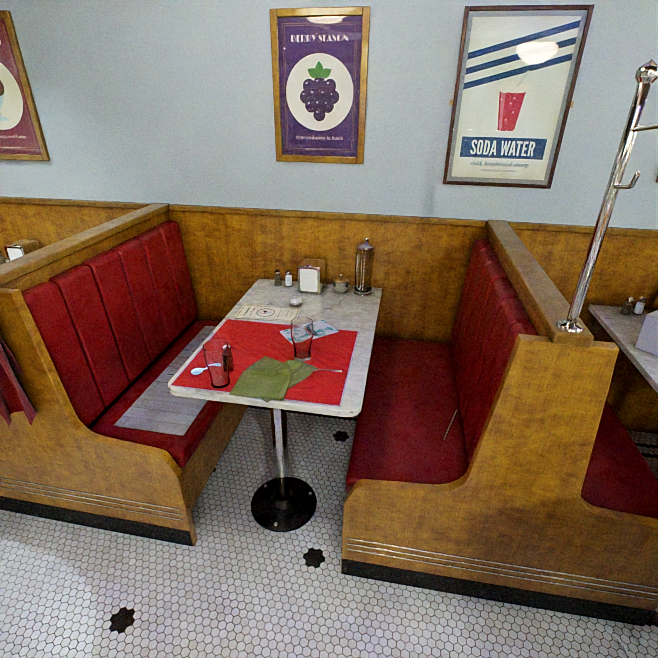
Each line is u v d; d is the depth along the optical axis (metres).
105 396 1.749
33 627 1.460
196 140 2.073
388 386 1.948
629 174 1.812
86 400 1.643
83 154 2.209
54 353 1.486
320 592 1.582
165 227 2.156
